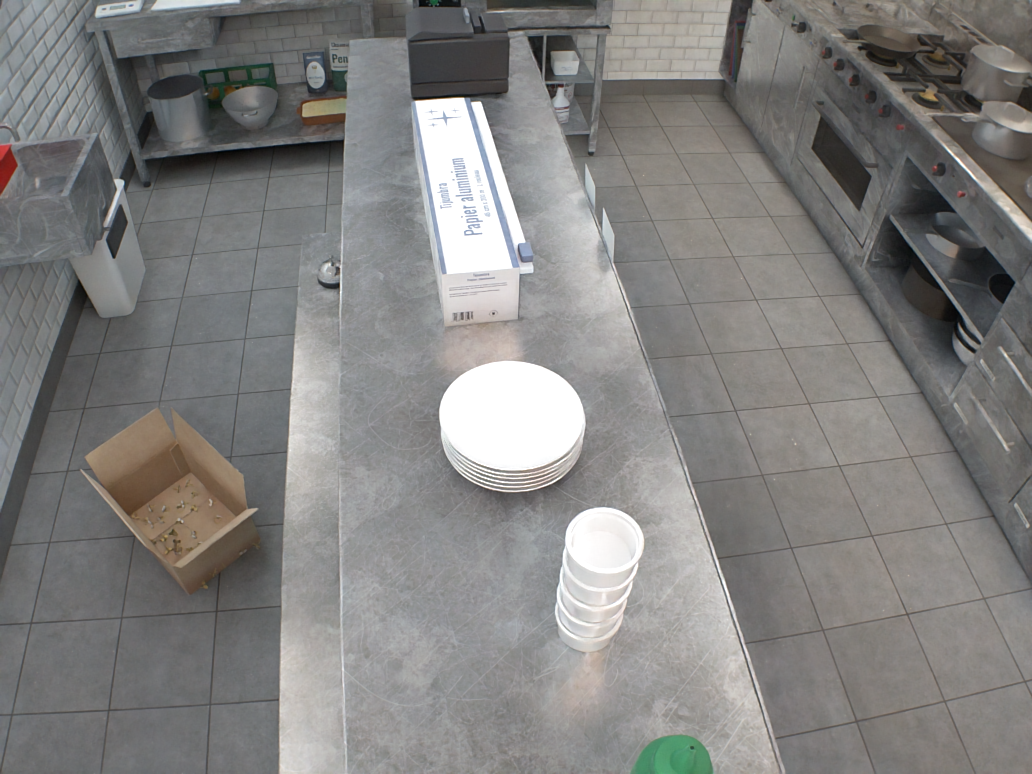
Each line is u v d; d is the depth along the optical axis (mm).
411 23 1439
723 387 2975
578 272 1145
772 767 684
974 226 2480
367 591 799
